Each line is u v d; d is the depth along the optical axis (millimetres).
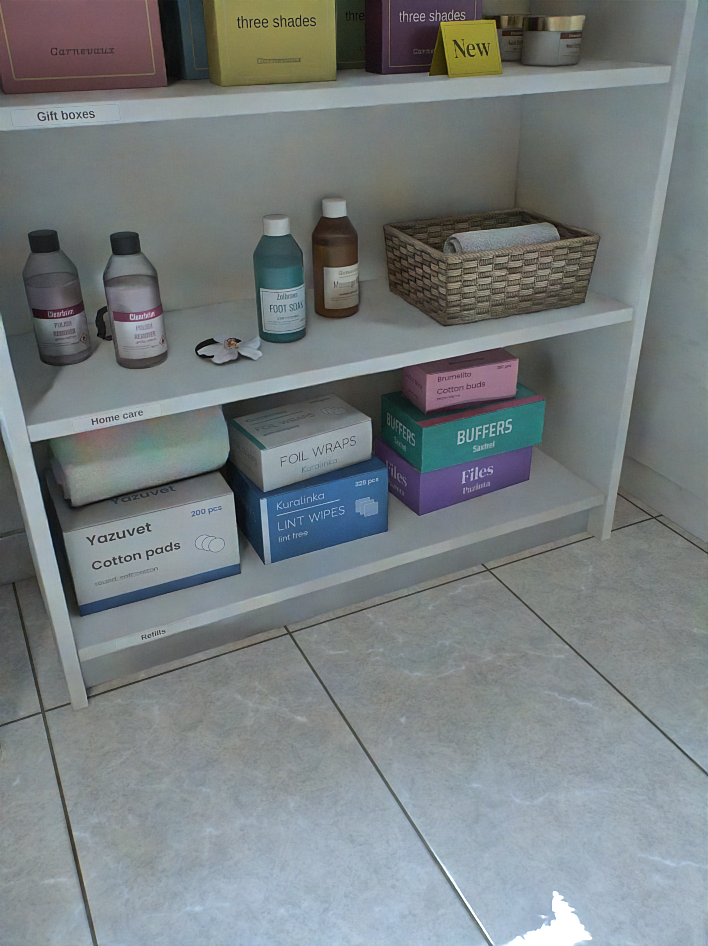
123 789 891
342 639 1091
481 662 1050
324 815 859
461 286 1027
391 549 1125
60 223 1014
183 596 1044
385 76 907
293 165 1107
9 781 903
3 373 786
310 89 802
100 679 1024
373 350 985
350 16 970
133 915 770
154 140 1020
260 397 1235
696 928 753
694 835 834
